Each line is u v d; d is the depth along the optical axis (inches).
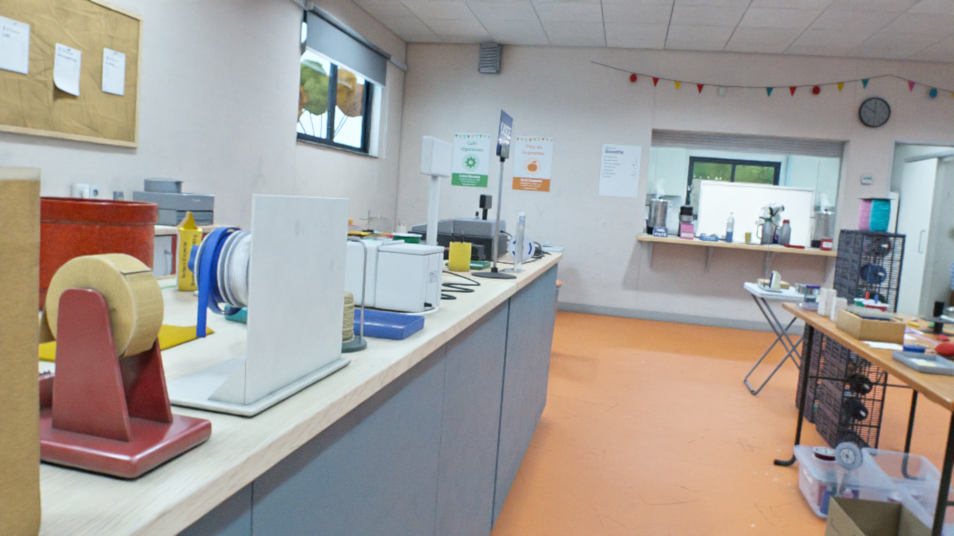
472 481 69.68
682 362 209.32
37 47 114.52
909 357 79.36
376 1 241.36
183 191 159.36
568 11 236.91
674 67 279.50
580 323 267.93
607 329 258.68
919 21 211.83
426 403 49.33
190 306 50.75
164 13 146.45
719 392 175.88
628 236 288.78
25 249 15.44
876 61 263.01
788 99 271.14
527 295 98.39
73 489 19.73
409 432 45.72
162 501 19.53
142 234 47.84
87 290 21.37
